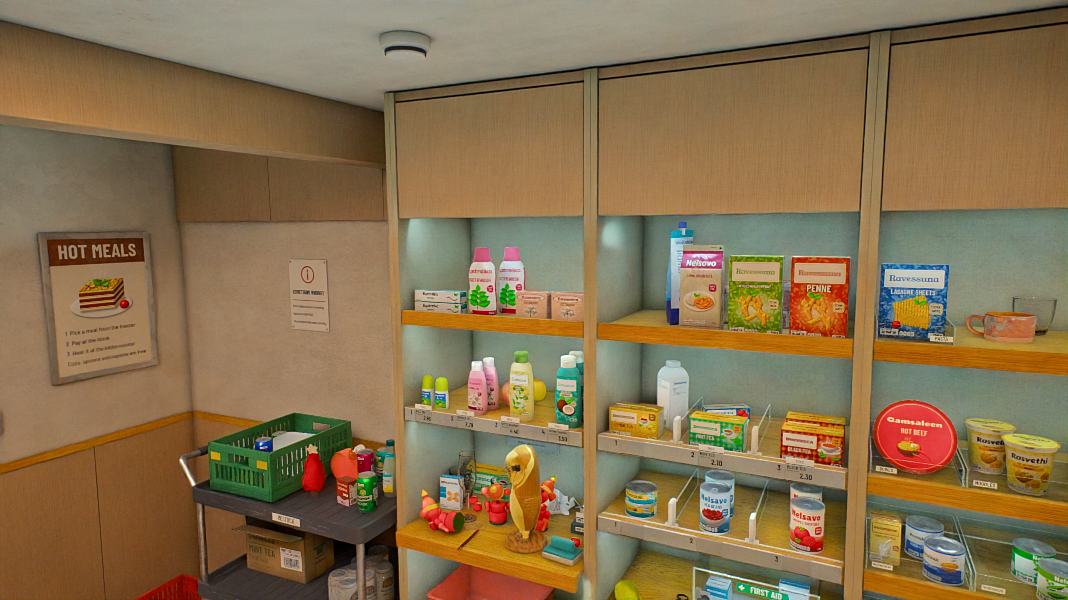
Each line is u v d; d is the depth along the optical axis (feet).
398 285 6.434
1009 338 4.732
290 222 8.910
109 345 9.036
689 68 5.015
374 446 8.612
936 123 4.328
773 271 4.989
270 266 9.167
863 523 4.767
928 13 4.112
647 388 6.804
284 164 8.767
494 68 5.381
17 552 8.202
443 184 6.092
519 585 7.347
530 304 5.946
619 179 5.326
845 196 4.607
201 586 7.668
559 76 5.480
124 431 9.276
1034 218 5.229
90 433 8.904
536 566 5.865
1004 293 5.364
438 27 4.266
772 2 3.852
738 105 4.860
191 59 5.079
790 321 4.970
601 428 5.760
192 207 9.668
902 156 4.431
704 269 5.226
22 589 8.275
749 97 4.820
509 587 7.406
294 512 6.878
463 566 7.507
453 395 7.140
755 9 3.972
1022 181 4.161
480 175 5.904
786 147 4.743
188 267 9.938
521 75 5.638
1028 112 4.114
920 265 4.801
